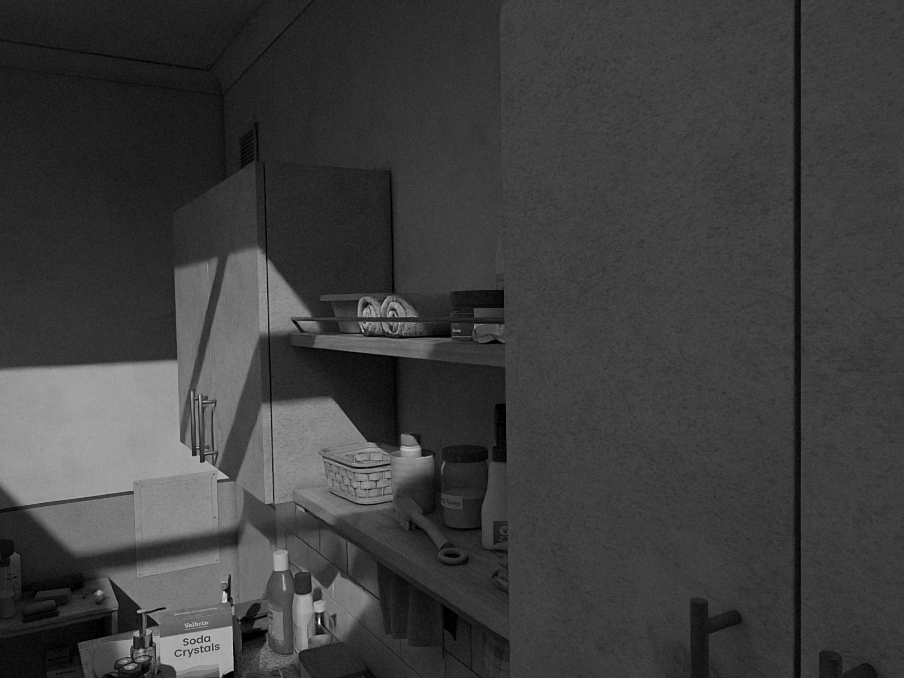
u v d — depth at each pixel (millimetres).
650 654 595
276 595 2033
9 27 2318
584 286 647
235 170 2742
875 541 435
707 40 525
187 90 2785
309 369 1550
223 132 2857
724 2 512
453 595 984
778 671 495
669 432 569
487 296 1020
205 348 1921
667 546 575
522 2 708
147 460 2745
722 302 522
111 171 2659
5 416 2509
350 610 1906
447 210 1437
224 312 1737
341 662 1727
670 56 555
